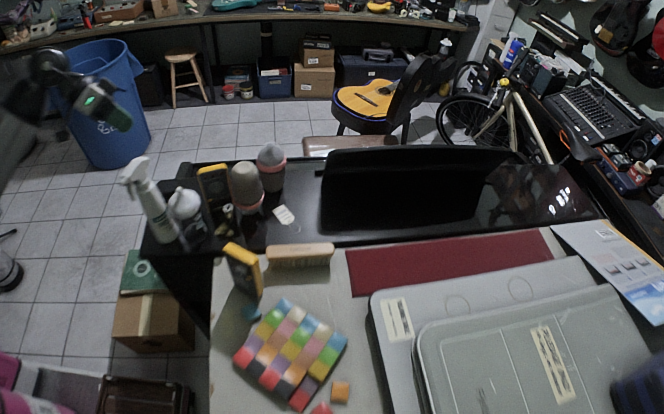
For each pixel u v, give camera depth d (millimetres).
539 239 805
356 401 537
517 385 482
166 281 836
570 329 551
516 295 649
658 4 1191
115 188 2025
